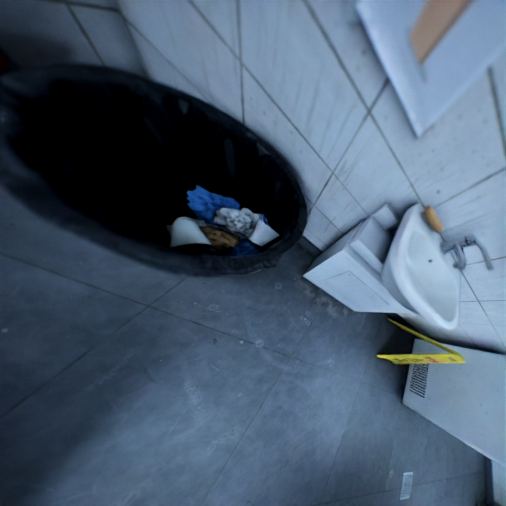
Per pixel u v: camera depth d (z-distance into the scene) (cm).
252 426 64.8
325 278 78.9
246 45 31.7
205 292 62.1
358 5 22.5
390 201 48.2
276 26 28.2
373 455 102.8
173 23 33.3
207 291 62.6
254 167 49.2
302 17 26.3
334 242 79.4
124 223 32.8
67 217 22.3
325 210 62.6
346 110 34.1
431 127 31.2
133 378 48.1
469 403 96.1
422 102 28.6
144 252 26.5
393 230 57.5
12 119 21.0
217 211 48.9
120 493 43.6
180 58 38.2
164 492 48.3
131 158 35.7
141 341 50.2
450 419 97.7
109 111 28.7
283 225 58.8
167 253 28.3
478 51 22.6
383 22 23.4
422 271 55.8
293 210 50.3
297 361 81.0
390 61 25.8
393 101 30.3
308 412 80.3
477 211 40.9
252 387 66.9
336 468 85.1
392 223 51.6
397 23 23.1
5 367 36.9
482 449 81.6
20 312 39.0
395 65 26.2
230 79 37.8
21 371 38.0
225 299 65.9
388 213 48.9
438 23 21.9
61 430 39.9
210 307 62.4
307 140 42.7
